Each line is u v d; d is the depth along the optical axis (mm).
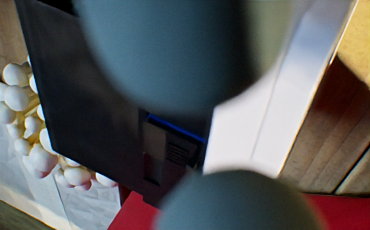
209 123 167
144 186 216
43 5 163
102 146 214
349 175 338
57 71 188
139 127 189
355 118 295
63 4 166
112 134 203
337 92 287
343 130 307
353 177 335
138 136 194
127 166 217
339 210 330
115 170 225
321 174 348
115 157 216
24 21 174
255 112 134
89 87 185
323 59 116
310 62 117
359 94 281
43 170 315
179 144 179
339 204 333
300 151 340
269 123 135
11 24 392
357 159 322
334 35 116
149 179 211
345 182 343
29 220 2043
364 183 334
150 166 204
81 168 327
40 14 167
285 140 137
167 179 202
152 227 406
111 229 429
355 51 262
